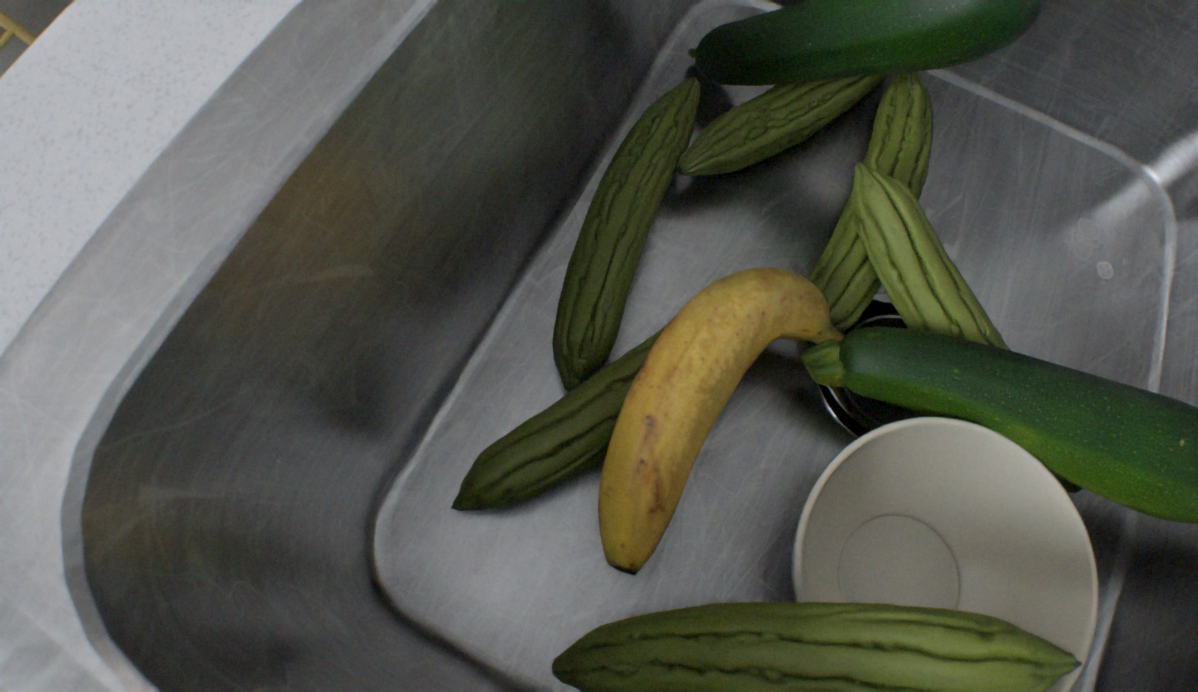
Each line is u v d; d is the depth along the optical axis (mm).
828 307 314
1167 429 229
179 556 168
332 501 260
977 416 259
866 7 282
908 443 274
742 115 346
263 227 170
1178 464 225
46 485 137
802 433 316
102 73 187
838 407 320
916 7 263
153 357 153
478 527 300
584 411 285
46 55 191
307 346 208
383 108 195
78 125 179
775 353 332
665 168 341
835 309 312
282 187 170
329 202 190
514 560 295
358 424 258
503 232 309
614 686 235
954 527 286
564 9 272
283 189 171
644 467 251
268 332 189
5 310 156
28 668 121
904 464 283
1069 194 369
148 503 161
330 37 186
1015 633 176
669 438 252
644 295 344
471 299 307
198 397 172
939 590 282
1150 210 366
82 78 186
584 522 301
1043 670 170
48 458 139
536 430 286
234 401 186
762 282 276
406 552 296
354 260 213
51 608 127
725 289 274
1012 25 248
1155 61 324
